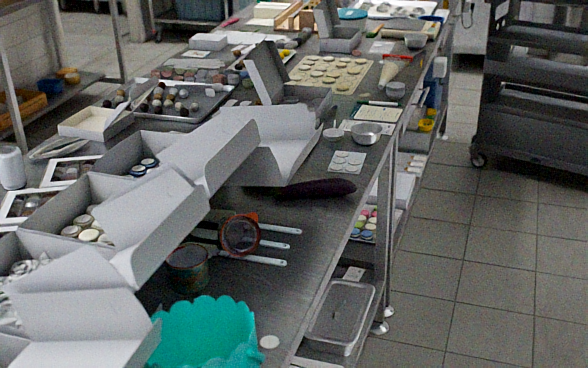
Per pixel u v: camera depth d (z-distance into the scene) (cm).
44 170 189.8
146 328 101.8
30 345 111.0
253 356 101.5
